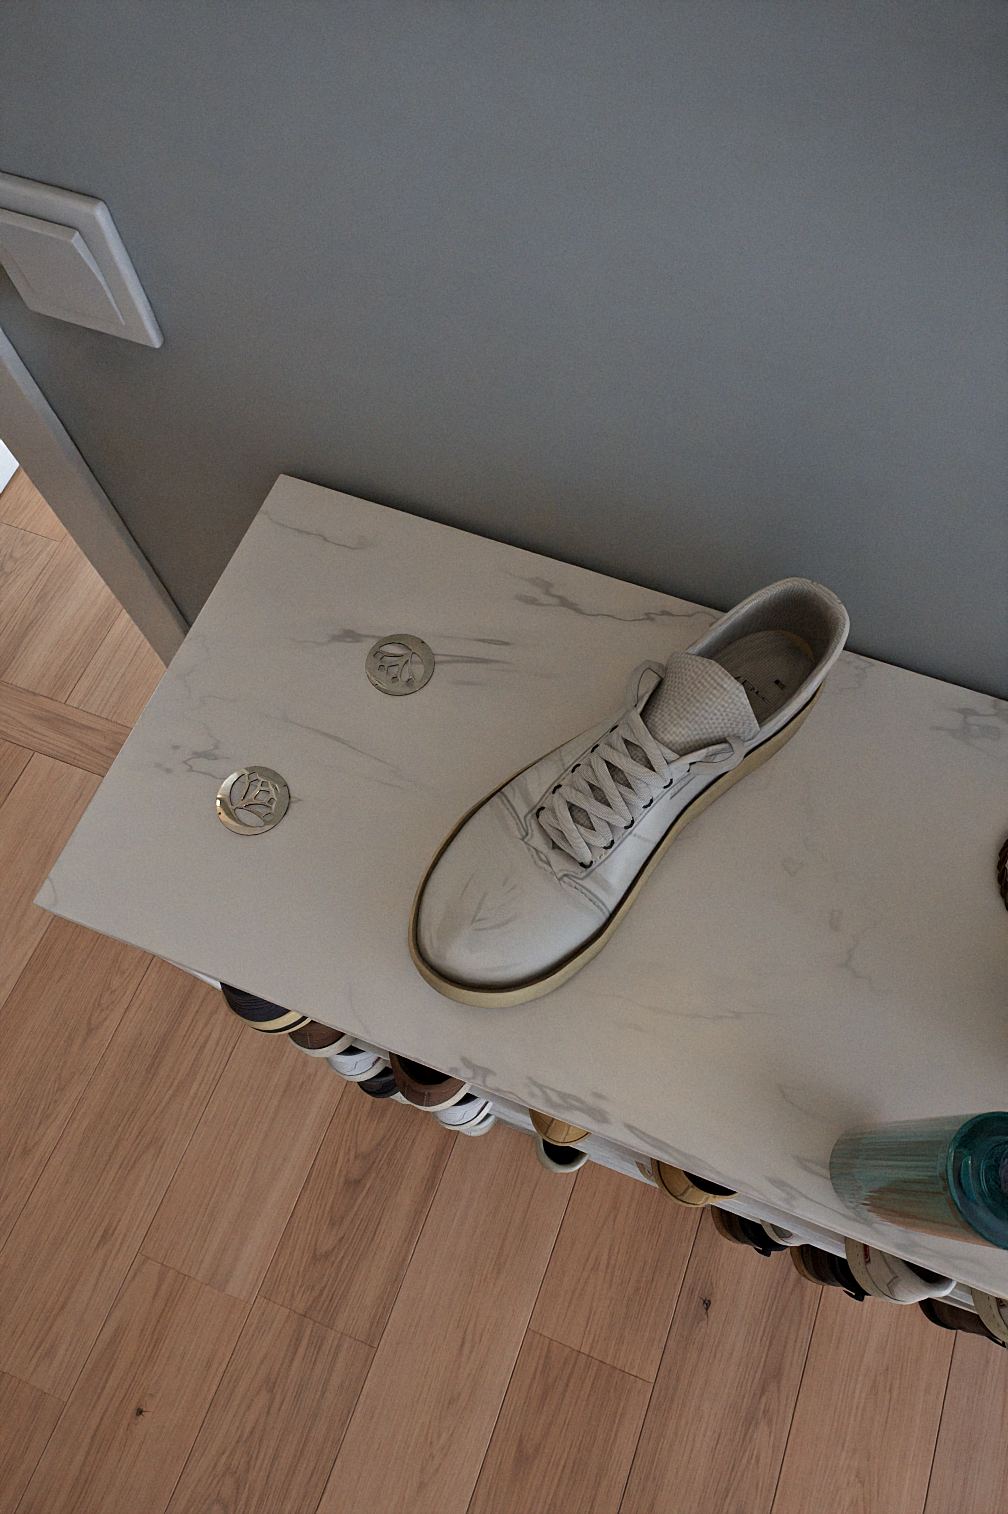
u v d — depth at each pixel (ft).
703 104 0.996
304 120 1.187
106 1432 4.287
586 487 1.615
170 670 1.723
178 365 1.731
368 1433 4.271
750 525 1.549
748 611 1.494
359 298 1.420
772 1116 1.426
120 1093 4.830
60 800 5.430
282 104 1.178
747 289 1.169
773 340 1.221
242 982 1.512
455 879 1.407
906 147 0.961
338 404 1.662
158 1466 4.236
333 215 1.301
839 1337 4.384
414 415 1.613
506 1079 1.451
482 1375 4.349
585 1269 4.503
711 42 0.941
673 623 1.745
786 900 1.549
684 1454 4.225
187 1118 4.781
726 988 1.498
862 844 1.583
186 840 1.602
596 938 1.425
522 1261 4.520
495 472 1.669
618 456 1.518
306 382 1.640
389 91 1.111
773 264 1.127
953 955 1.512
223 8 1.096
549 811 1.403
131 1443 4.270
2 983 5.046
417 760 1.651
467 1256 4.531
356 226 1.303
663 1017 1.482
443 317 1.392
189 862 1.588
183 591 2.647
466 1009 1.491
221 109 1.217
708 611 1.753
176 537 2.362
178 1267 4.531
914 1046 1.461
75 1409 4.322
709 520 1.575
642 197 1.113
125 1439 4.276
